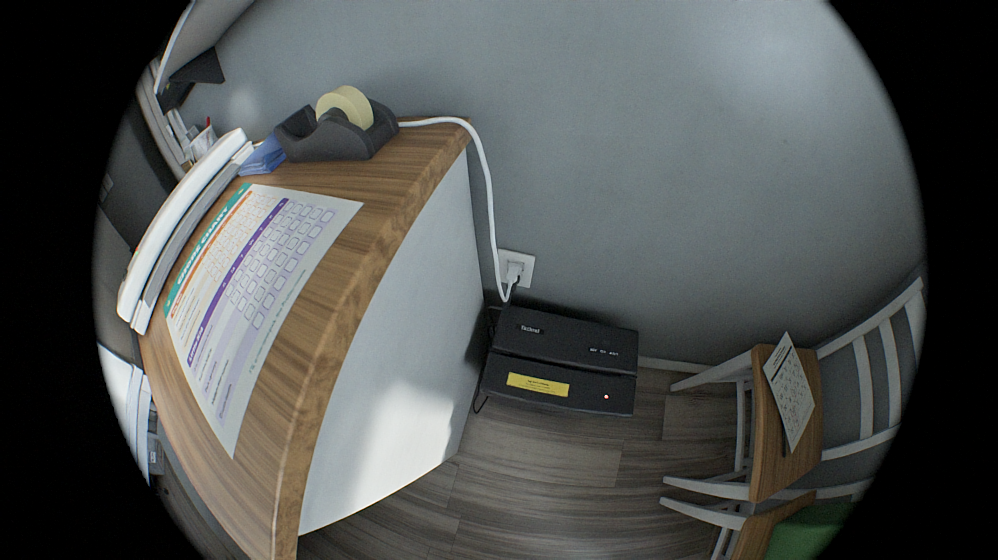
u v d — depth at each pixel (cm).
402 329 23.0
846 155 9.1
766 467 24.5
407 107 26.4
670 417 72.2
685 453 63.7
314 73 21.3
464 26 17.1
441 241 28.5
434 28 17.4
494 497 59.5
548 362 50.3
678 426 70.0
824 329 36.2
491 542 49.9
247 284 12.9
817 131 10.7
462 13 15.8
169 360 7.5
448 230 29.8
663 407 74.6
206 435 6.0
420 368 29.1
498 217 40.4
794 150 14.7
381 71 22.0
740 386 58.7
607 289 49.7
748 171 20.5
